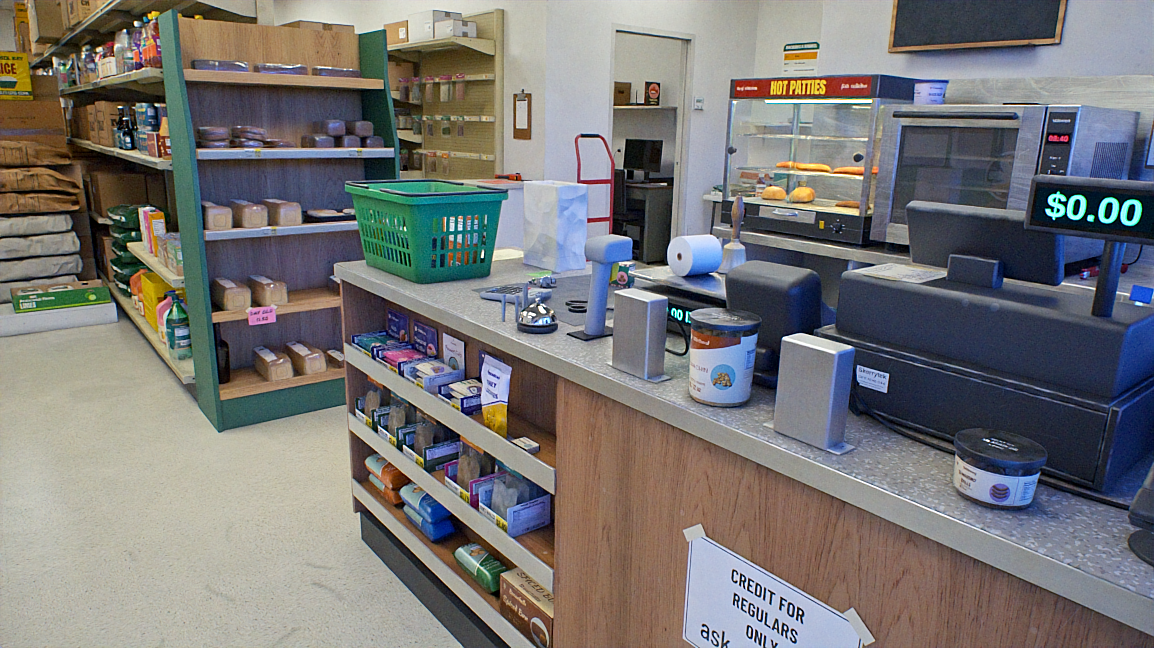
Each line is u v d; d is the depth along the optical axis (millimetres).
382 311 2270
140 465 2855
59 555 2253
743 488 1069
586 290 1878
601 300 1465
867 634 936
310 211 3419
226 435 3149
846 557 948
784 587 1031
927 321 1031
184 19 3072
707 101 6380
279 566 2238
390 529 2131
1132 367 883
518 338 1455
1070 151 2109
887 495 875
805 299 1159
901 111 2423
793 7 6268
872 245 2762
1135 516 703
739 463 1068
